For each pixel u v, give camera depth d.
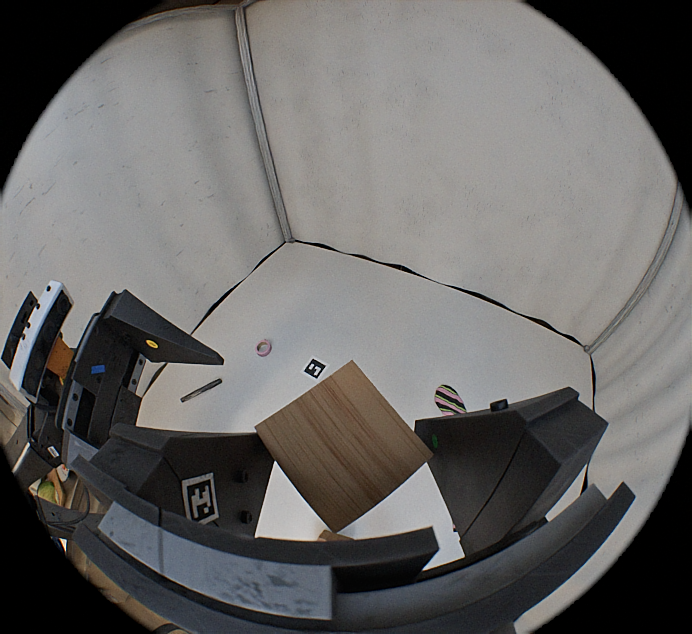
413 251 0.662
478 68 0.185
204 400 0.498
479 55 0.155
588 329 0.420
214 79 0.308
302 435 0.095
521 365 0.470
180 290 0.568
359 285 0.695
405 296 0.650
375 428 0.097
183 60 0.183
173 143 0.344
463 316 0.586
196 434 0.058
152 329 0.119
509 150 0.300
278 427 0.096
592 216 0.252
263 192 0.696
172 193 0.426
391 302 0.641
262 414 0.472
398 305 0.632
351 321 0.613
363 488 0.082
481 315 0.582
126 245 0.363
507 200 0.390
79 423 0.069
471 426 0.060
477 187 0.409
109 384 0.104
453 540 0.259
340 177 0.582
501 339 0.526
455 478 0.066
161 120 0.274
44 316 0.051
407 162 0.469
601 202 0.211
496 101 0.229
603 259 0.281
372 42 0.225
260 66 0.344
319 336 0.592
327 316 0.631
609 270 0.280
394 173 0.506
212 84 0.317
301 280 0.735
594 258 0.305
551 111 0.162
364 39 0.222
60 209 0.149
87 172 0.177
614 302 0.303
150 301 0.475
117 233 0.327
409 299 0.642
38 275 0.139
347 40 0.236
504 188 0.373
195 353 0.136
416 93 0.310
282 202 0.774
